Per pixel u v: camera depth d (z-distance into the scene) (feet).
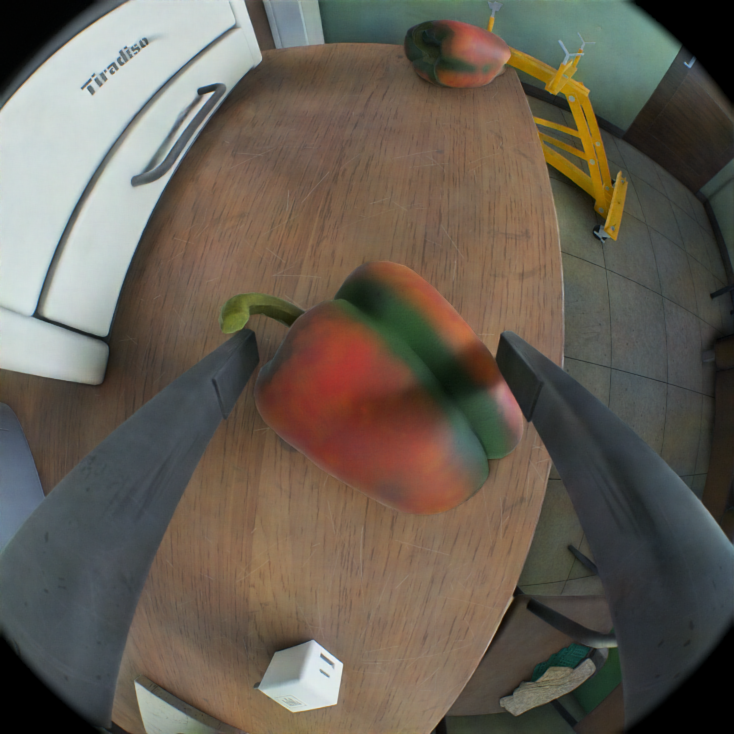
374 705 0.384
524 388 0.253
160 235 0.561
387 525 0.461
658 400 2.759
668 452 2.638
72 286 0.364
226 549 0.461
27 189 0.189
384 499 0.296
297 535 0.463
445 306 0.308
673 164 3.013
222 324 0.256
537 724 1.056
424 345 0.283
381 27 2.856
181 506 0.475
